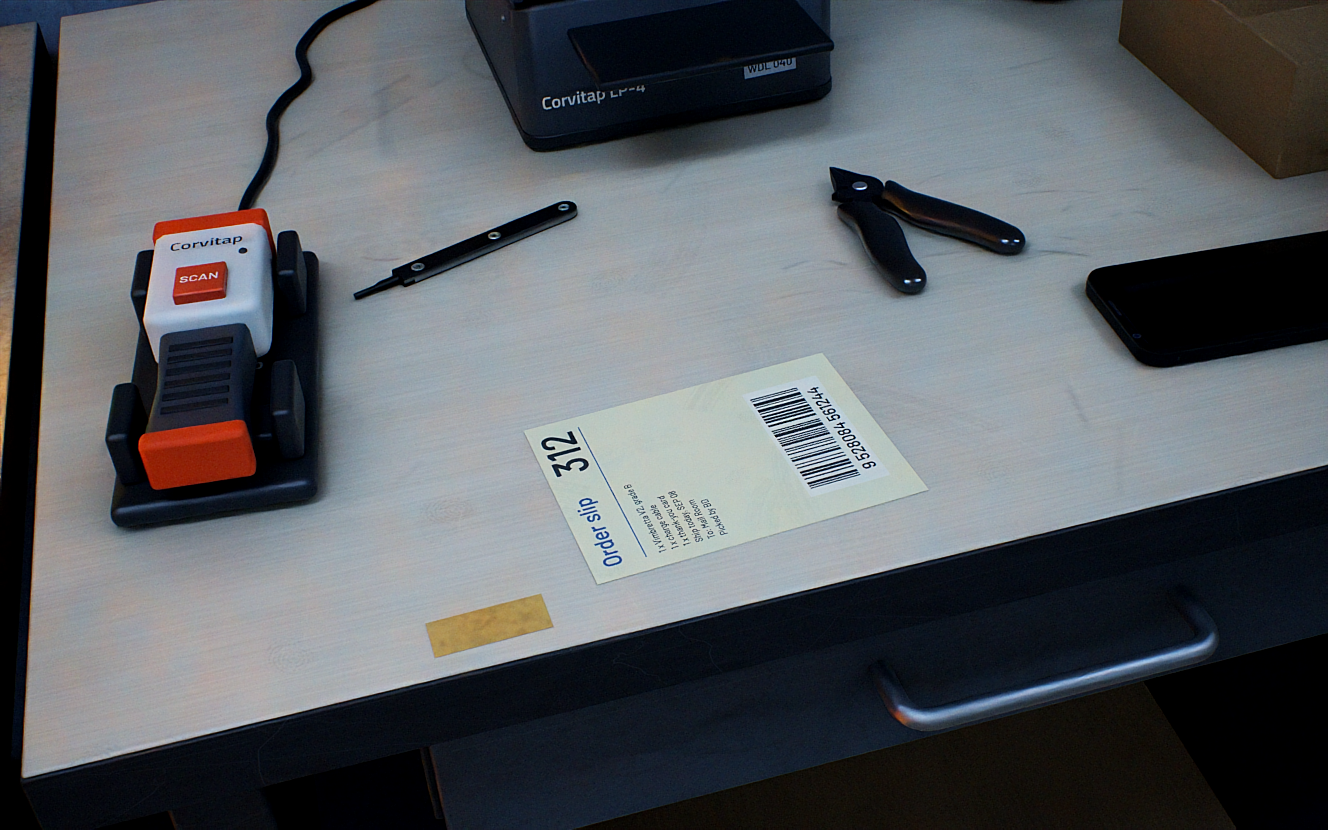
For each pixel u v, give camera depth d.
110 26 1.083
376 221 0.853
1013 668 0.716
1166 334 0.709
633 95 0.891
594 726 0.667
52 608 0.631
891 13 1.016
